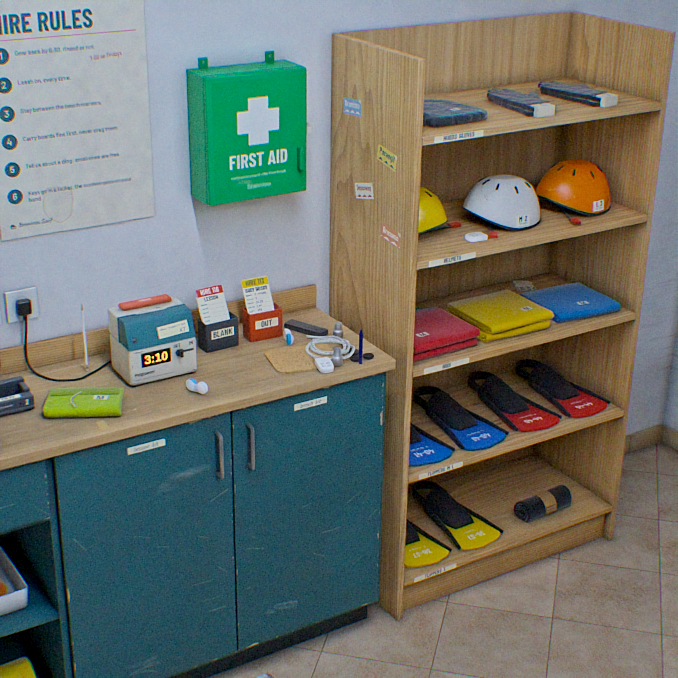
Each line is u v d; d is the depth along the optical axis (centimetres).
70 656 332.1
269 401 309.3
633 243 368.8
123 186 313.7
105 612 305.5
